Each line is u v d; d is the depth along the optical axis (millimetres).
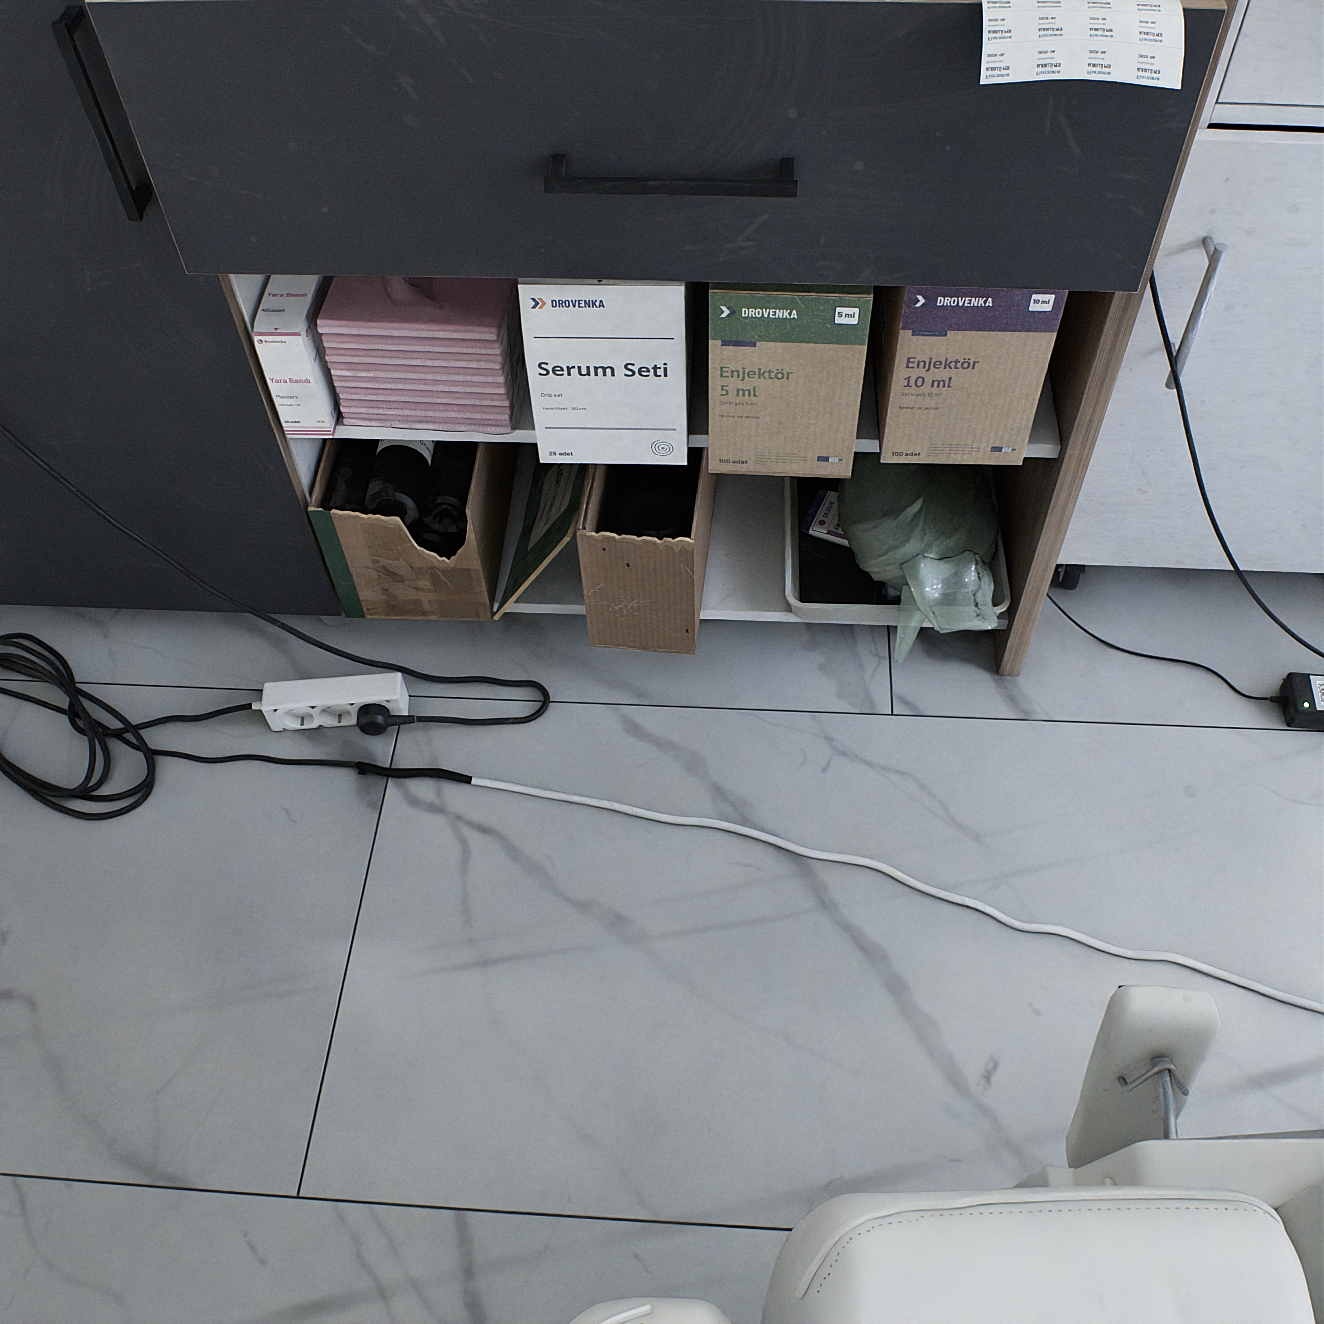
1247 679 1593
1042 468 1398
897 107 942
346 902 1446
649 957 1398
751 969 1387
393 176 1016
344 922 1431
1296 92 1104
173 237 1076
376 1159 1278
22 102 1051
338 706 1549
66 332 1251
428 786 1532
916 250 1040
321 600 1571
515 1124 1296
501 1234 1234
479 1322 1188
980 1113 1290
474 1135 1290
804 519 1630
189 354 1265
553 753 1555
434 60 935
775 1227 1233
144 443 1369
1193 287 1252
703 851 1472
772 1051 1334
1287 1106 1284
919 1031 1342
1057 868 1448
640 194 974
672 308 1153
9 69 1028
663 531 1414
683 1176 1262
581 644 1651
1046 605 1669
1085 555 1575
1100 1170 734
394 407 1329
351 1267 1219
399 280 1281
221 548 1503
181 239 1076
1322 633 1632
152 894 1457
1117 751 1536
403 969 1397
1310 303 1256
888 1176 1257
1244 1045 1322
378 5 904
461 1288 1206
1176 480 1463
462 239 1060
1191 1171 695
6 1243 1236
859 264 1055
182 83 961
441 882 1457
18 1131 1301
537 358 1207
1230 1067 1309
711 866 1461
